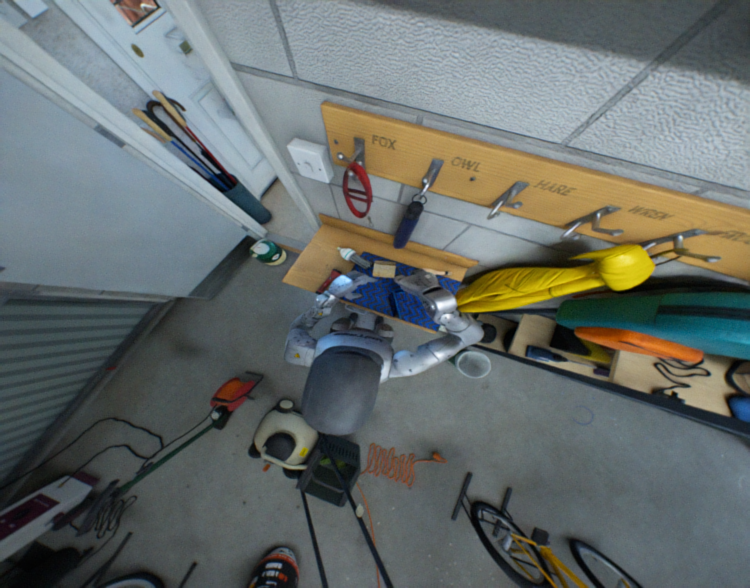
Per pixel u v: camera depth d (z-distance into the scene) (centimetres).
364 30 21.0
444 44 20.1
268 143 41.9
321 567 78.2
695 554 118.5
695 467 129.2
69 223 72.0
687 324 34.7
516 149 27.6
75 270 80.9
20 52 50.8
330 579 115.7
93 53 73.4
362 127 30.9
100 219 78.0
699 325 33.6
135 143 75.8
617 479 127.6
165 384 141.3
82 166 66.8
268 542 119.8
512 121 24.6
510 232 46.0
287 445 111.2
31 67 52.4
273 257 148.2
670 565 117.2
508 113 23.9
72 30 67.9
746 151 20.4
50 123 57.6
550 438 133.2
